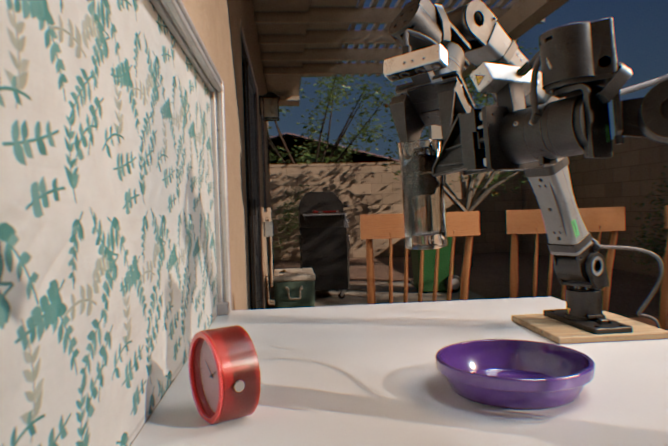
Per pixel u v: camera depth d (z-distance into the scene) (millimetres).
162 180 807
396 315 1282
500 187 11028
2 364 348
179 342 892
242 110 2974
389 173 10821
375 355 944
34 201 398
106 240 551
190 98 1070
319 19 4699
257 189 4753
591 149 568
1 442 344
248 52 3730
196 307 1063
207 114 1298
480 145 647
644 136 599
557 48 578
